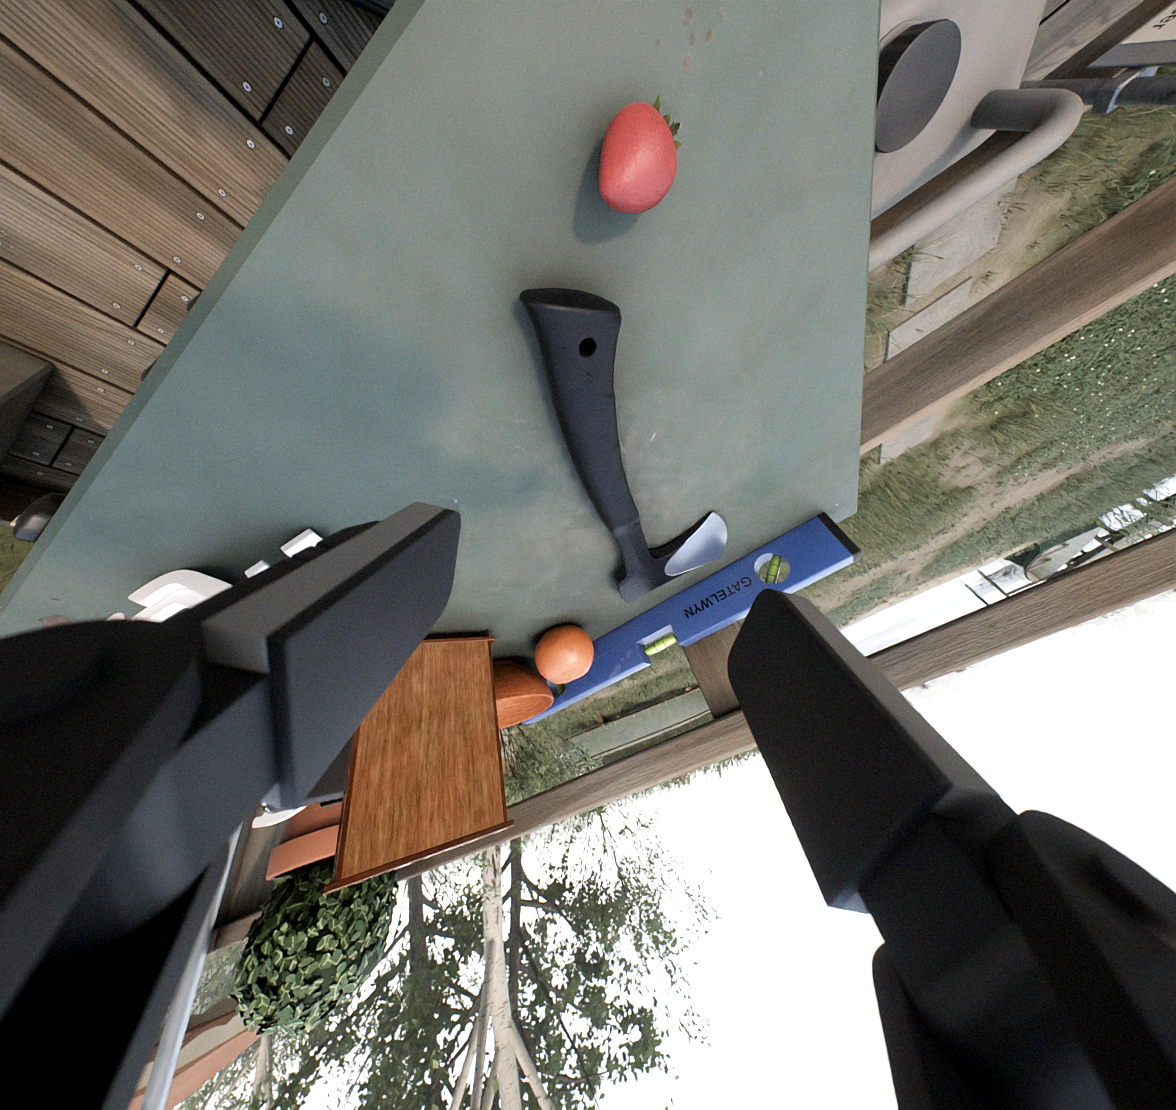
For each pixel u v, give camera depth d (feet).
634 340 0.539
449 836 0.747
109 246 1.850
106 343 2.124
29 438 2.362
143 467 0.475
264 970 1.113
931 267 5.164
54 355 2.099
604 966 22.899
